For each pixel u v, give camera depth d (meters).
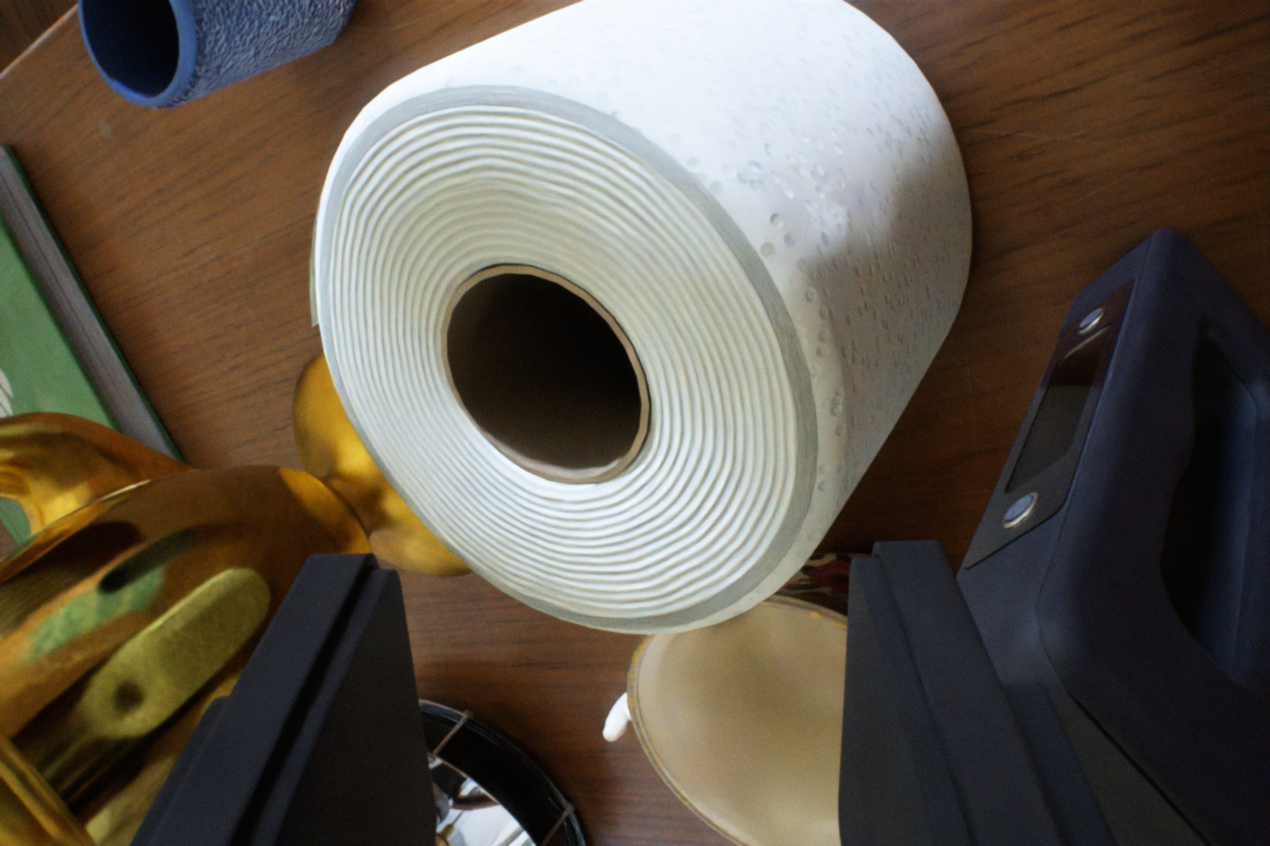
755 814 0.310
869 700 0.087
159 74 0.276
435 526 0.236
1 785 0.221
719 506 0.200
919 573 0.089
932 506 0.294
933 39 0.235
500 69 0.179
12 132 0.398
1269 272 0.225
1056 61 0.225
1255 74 0.207
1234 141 0.215
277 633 0.084
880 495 0.300
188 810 0.065
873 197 0.198
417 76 0.187
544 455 0.221
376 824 0.087
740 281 0.175
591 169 0.178
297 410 0.386
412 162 0.193
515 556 0.228
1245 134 0.214
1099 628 0.131
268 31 0.269
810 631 0.322
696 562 0.208
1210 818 0.128
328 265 0.217
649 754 0.306
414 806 0.099
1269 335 0.227
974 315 0.263
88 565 0.263
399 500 0.365
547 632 0.392
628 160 0.174
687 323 0.184
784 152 0.181
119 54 0.271
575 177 0.180
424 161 0.191
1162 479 0.161
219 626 0.270
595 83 0.173
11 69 0.381
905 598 0.085
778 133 0.183
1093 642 0.129
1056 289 0.250
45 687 0.237
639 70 0.179
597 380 0.242
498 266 0.197
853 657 0.095
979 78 0.234
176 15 0.246
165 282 0.396
